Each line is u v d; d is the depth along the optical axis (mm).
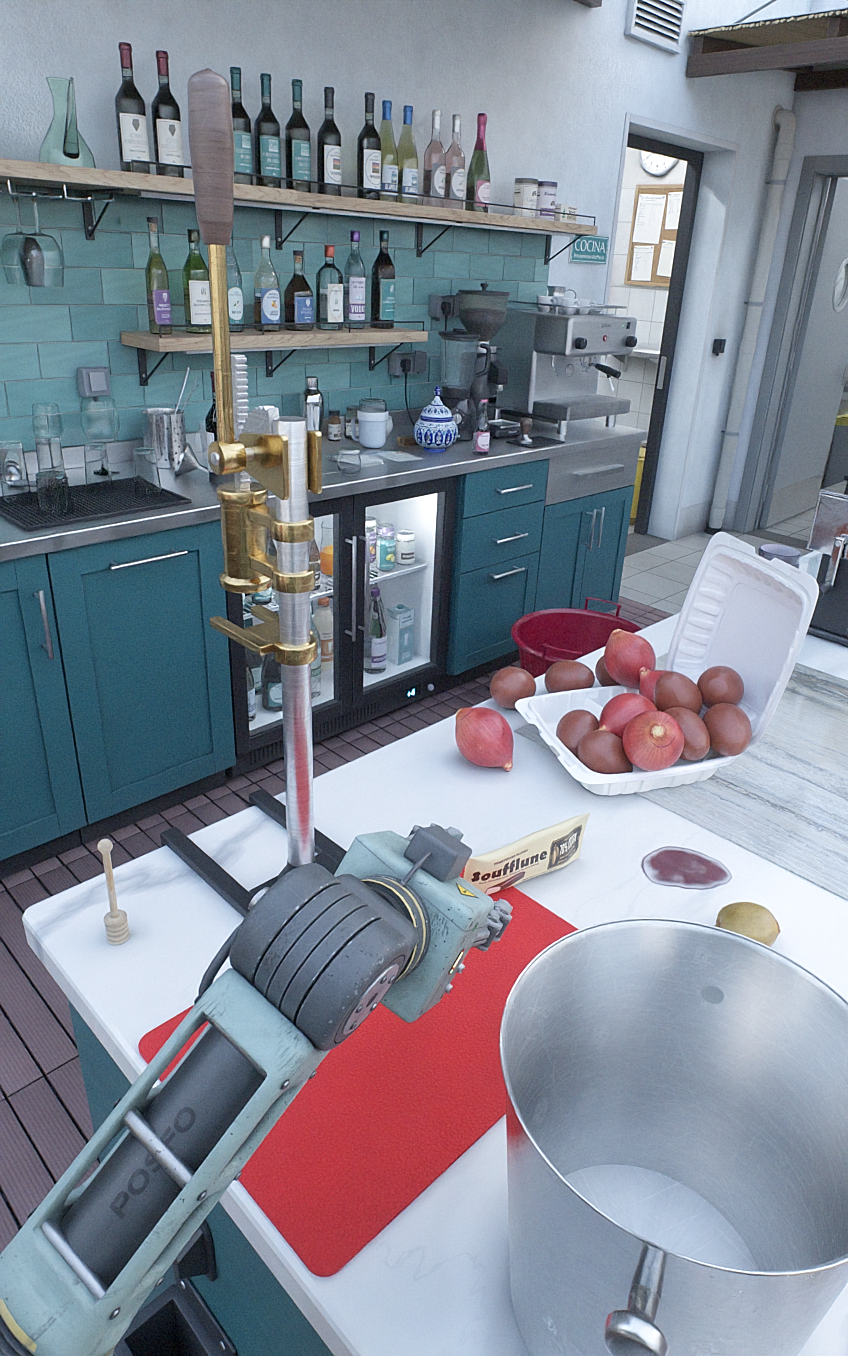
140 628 2156
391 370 3161
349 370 3048
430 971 504
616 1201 574
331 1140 603
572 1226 389
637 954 537
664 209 5391
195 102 548
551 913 831
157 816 2449
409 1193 571
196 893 835
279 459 647
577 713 1082
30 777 2070
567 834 874
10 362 2240
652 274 5567
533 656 2865
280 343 2550
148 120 2296
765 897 873
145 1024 689
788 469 5544
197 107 549
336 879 450
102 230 2300
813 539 1480
